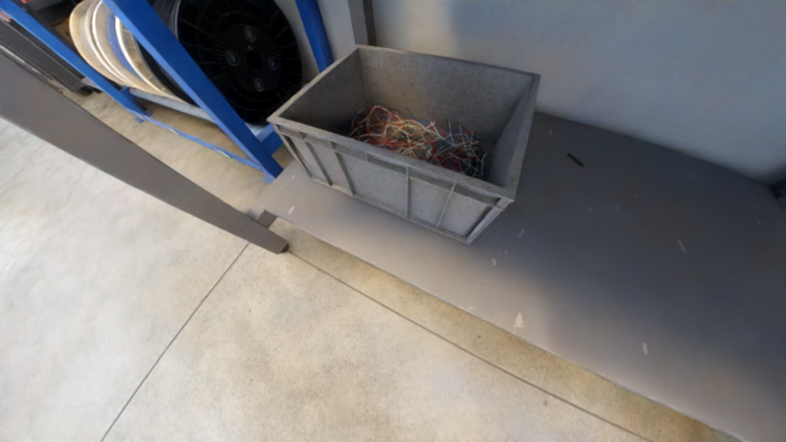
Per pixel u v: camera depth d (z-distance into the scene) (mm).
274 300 516
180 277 564
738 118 340
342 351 451
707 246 319
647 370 248
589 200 383
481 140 464
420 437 369
